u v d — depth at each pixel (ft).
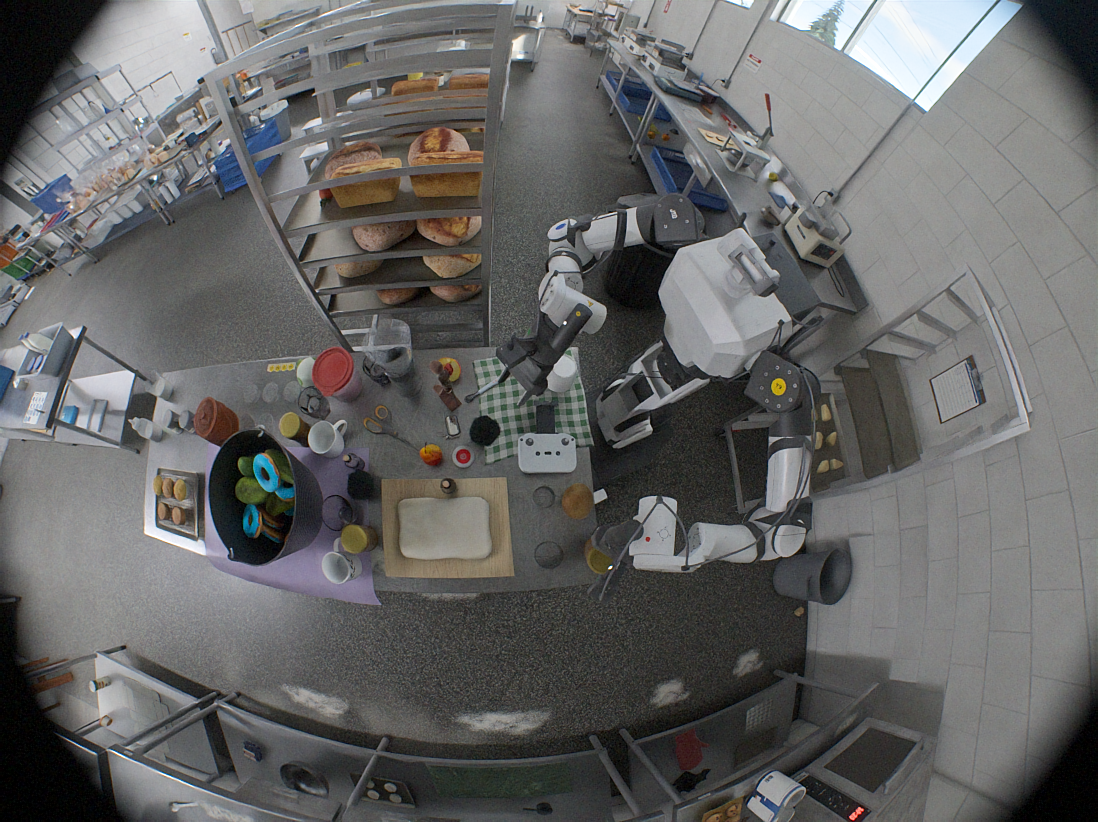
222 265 5.914
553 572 2.846
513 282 7.125
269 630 3.785
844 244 5.024
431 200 2.782
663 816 1.726
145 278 4.997
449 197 2.827
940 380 3.247
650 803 3.122
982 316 2.242
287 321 5.886
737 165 5.494
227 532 1.778
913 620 2.947
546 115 10.102
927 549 3.159
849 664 4.035
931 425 3.462
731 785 1.965
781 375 1.872
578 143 9.581
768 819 1.304
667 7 7.772
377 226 2.850
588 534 3.014
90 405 2.738
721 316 2.026
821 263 4.986
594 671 4.871
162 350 4.721
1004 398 1.949
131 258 4.943
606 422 5.169
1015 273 1.483
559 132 9.698
